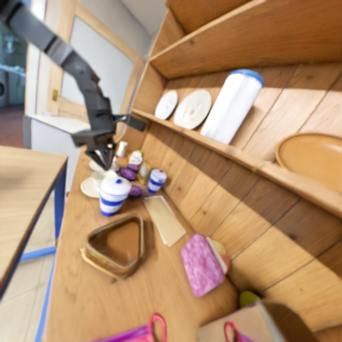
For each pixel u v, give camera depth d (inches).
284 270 8.67
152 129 31.08
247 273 10.65
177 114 21.64
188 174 18.67
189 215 17.39
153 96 28.34
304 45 7.76
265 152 11.00
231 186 13.18
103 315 5.82
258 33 8.80
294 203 8.92
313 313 6.97
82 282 6.63
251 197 11.46
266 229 10.12
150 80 25.64
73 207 10.84
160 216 15.68
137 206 15.48
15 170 9.82
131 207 14.78
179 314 7.39
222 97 10.57
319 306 6.84
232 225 12.48
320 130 8.16
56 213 18.92
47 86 40.01
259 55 10.72
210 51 13.42
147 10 38.27
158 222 14.51
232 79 9.67
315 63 8.49
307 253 7.85
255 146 11.76
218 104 10.85
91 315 5.60
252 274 10.32
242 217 11.83
